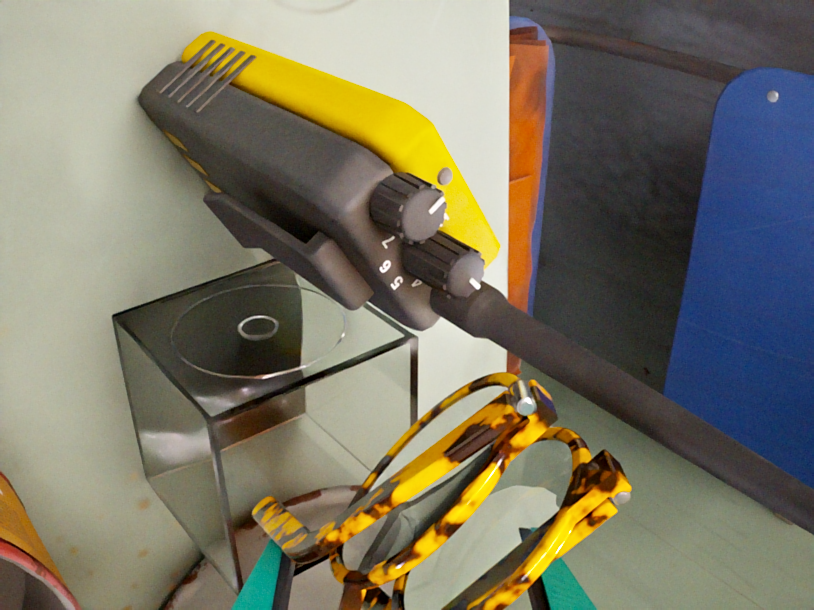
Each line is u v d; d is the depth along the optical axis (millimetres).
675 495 994
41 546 271
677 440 178
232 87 248
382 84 337
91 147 274
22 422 297
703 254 755
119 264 298
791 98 649
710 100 847
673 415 181
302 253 218
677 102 881
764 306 731
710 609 854
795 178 671
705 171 726
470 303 219
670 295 993
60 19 249
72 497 323
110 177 282
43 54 250
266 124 227
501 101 381
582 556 928
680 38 846
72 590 340
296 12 300
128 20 263
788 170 673
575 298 1127
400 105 208
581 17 938
